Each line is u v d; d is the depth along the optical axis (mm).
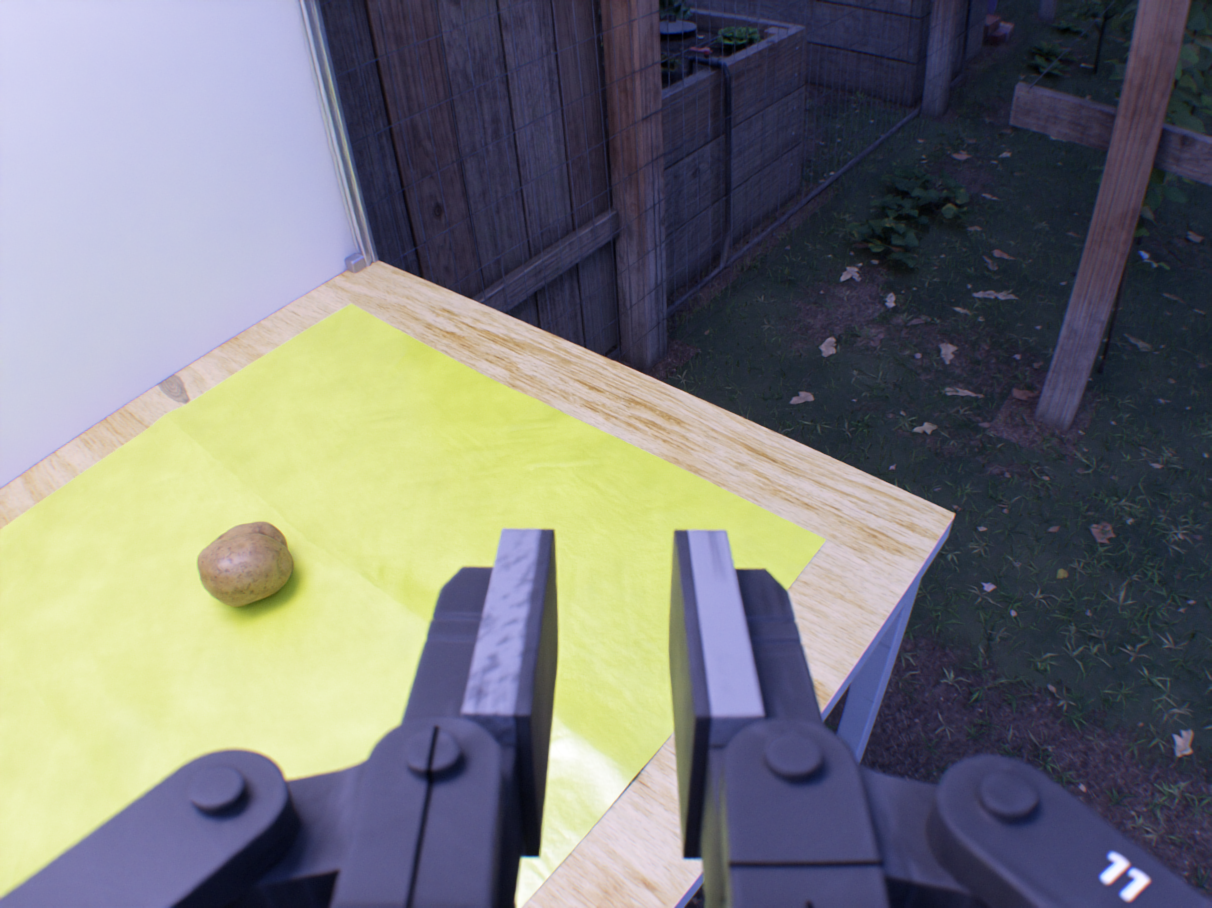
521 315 1752
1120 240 1493
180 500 794
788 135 2506
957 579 1540
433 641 97
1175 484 1661
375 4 1184
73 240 797
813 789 70
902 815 73
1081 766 1236
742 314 2224
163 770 571
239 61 860
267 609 687
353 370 929
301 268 1042
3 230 733
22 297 775
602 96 1680
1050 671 1372
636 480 772
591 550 715
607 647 642
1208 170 1370
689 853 89
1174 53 1231
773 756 72
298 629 672
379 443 835
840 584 669
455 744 73
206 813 66
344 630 669
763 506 738
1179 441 1756
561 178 1683
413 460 813
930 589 1529
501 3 1374
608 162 1781
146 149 820
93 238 814
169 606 696
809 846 65
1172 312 2128
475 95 1299
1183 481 1665
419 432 843
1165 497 1637
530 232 1673
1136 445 1758
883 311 2200
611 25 1558
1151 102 1307
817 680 606
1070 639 1414
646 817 540
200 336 966
